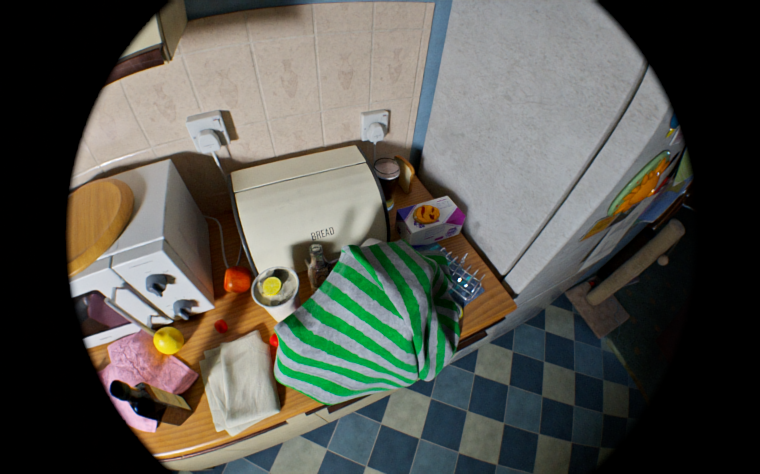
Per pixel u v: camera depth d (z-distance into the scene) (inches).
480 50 24.61
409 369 22.19
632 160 16.03
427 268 22.16
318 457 46.01
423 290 20.66
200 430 19.48
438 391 54.79
